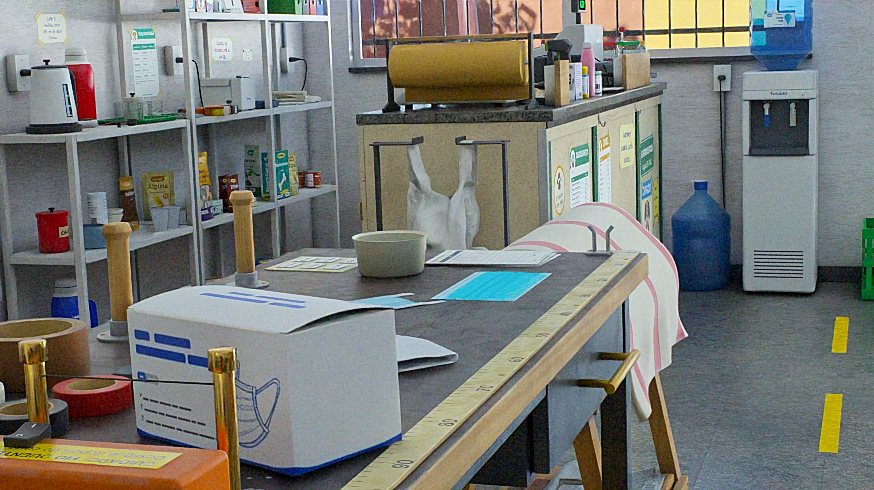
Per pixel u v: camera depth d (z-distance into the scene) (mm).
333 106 6308
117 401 1057
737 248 6229
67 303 4497
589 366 1514
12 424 976
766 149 5757
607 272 1592
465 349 1233
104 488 658
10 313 4423
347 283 1603
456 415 1000
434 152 3879
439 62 3858
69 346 1150
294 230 6672
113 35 5060
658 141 5809
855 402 4116
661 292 2422
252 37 6195
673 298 2531
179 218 5258
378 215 3810
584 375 1488
